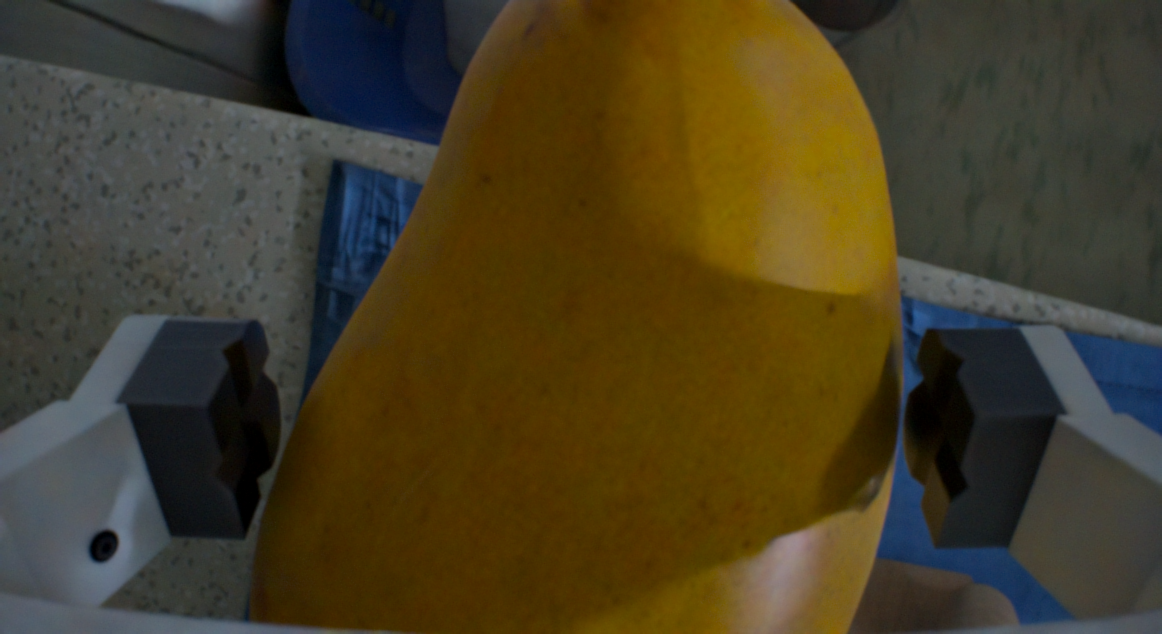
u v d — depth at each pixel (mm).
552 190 84
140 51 700
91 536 87
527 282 86
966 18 1175
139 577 294
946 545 95
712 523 85
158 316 101
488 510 85
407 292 94
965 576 283
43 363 290
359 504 90
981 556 287
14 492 78
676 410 84
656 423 84
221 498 94
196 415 88
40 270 288
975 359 93
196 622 57
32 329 289
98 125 284
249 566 293
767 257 84
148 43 714
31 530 80
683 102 81
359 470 91
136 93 284
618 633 85
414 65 1188
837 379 91
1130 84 1175
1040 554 90
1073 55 1175
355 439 92
